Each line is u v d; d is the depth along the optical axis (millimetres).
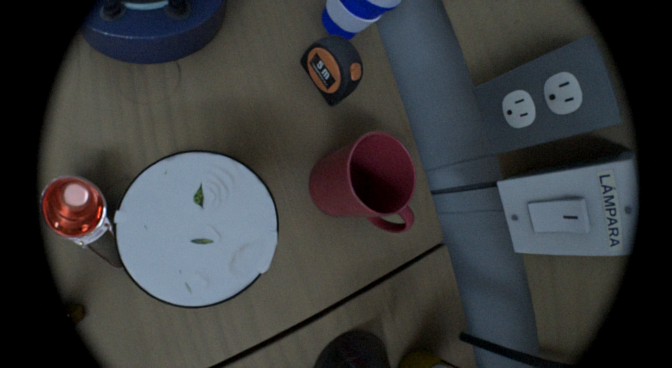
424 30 405
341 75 290
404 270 361
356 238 333
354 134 355
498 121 242
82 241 186
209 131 271
